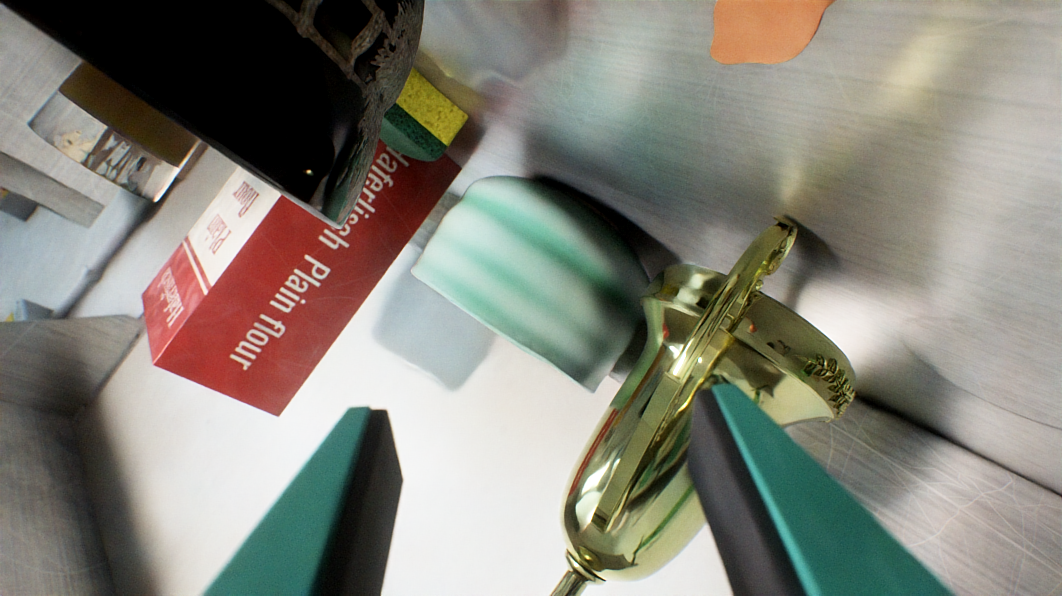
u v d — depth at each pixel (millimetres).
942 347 192
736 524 58
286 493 58
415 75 279
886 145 125
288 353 389
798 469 57
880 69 108
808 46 114
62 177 880
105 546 678
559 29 166
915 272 162
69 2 73
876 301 192
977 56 94
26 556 594
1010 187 113
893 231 151
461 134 333
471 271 264
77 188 897
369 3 108
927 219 138
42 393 818
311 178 111
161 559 614
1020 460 237
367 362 577
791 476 56
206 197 947
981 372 190
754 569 53
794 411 199
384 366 561
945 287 159
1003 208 119
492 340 505
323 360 614
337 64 108
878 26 100
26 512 645
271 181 103
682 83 152
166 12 80
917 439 275
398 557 461
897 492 270
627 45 152
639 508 197
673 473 196
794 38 106
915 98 109
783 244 181
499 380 483
